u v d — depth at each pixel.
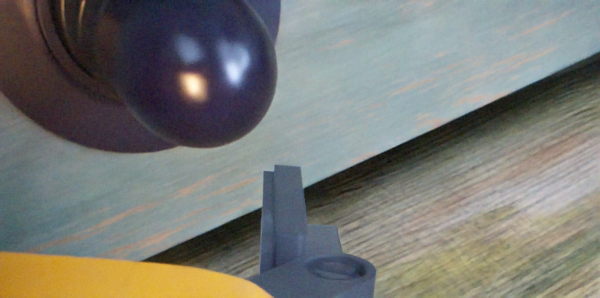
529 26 0.544
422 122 0.538
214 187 0.479
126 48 0.320
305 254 0.123
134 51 0.318
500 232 0.587
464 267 0.565
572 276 0.532
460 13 0.507
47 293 0.081
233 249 0.599
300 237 0.121
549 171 0.630
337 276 0.116
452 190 0.624
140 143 0.434
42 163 0.419
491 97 0.560
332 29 0.465
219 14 0.320
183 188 0.468
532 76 0.570
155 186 0.458
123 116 0.420
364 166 0.655
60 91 0.397
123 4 0.328
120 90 0.333
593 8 0.567
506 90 0.564
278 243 0.121
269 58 0.338
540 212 0.598
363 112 0.508
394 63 0.500
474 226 0.594
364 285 0.114
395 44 0.493
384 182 0.638
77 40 0.360
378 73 0.498
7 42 0.375
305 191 0.639
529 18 0.540
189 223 0.483
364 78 0.494
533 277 0.553
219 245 0.603
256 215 0.624
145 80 0.319
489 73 0.547
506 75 0.556
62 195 0.433
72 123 0.409
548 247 0.572
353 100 0.499
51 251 0.447
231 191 0.487
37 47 0.382
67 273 0.088
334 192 0.635
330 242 0.142
